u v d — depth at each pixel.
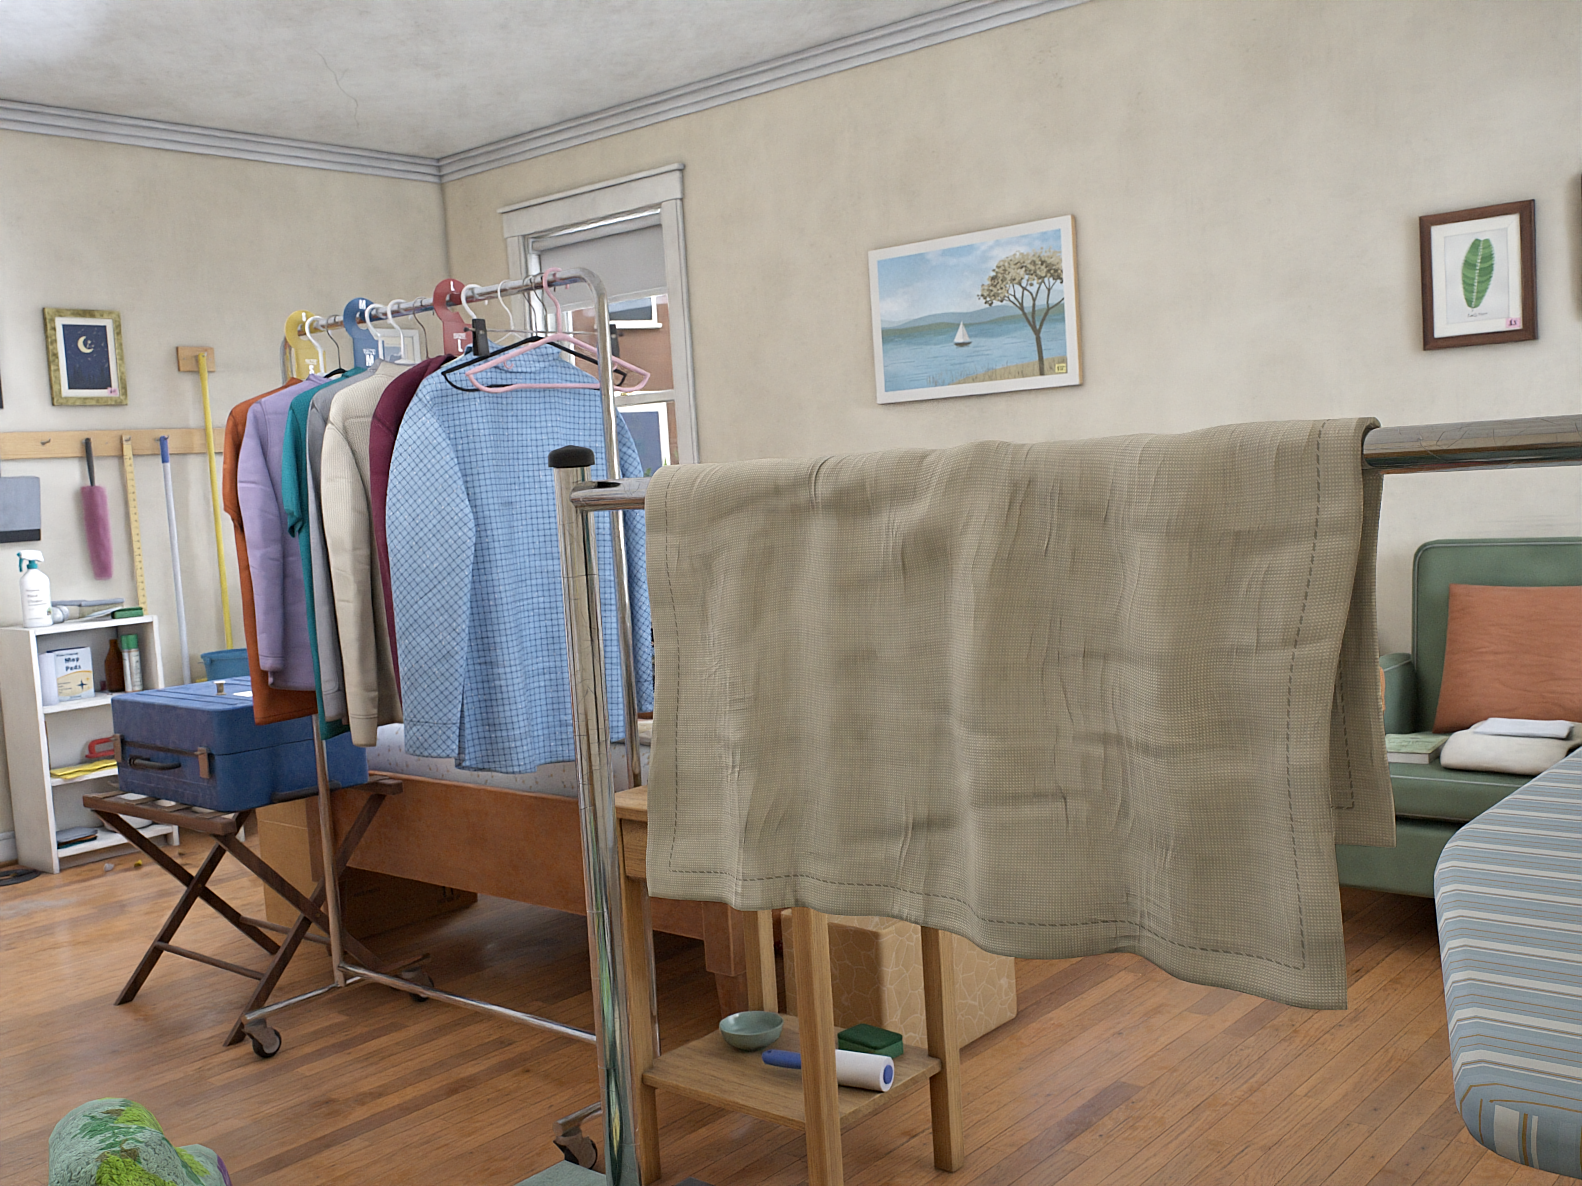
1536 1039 0.669
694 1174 2.545
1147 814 0.578
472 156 6.322
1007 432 4.822
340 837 3.837
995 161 4.752
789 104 5.256
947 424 4.966
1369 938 3.527
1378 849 3.378
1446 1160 2.428
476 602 2.696
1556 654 3.539
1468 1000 0.722
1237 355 4.308
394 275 6.340
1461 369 3.924
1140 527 0.567
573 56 5.028
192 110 5.403
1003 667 0.606
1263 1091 2.730
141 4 4.247
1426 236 3.922
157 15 4.350
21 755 5.069
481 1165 2.630
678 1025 3.246
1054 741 0.601
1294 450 0.529
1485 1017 0.698
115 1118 0.556
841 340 5.212
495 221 6.316
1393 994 3.164
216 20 4.427
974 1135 2.625
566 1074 3.014
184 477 5.651
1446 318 3.916
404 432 2.613
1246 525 0.543
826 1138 2.244
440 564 2.605
